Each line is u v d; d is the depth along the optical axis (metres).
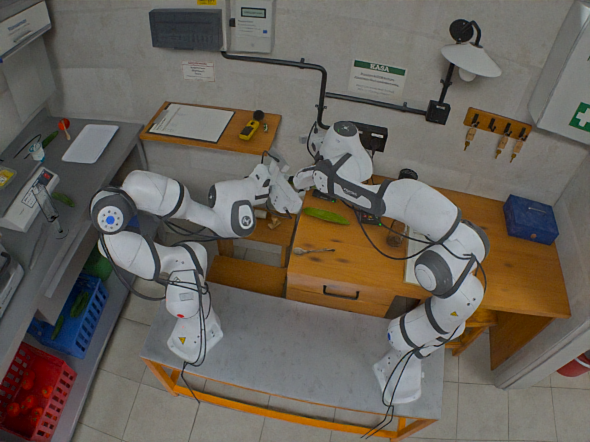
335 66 1.408
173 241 2.399
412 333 1.049
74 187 1.458
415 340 1.050
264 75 1.494
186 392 1.680
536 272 1.460
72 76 1.613
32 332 1.595
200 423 1.709
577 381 1.861
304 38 1.342
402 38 1.263
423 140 1.581
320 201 1.642
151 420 1.688
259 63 1.454
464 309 0.878
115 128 1.694
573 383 1.854
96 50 1.490
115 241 1.013
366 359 1.394
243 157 1.849
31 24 1.192
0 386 1.369
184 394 1.681
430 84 1.378
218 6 1.227
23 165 1.385
